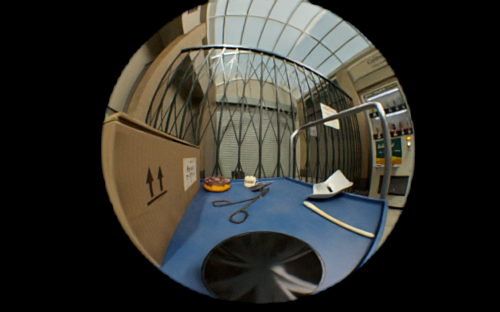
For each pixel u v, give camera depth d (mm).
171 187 107
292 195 282
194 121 2756
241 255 58
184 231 87
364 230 52
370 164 1173
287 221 149
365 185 1131
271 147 3348
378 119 673
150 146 64
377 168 671
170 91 1469
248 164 3107
